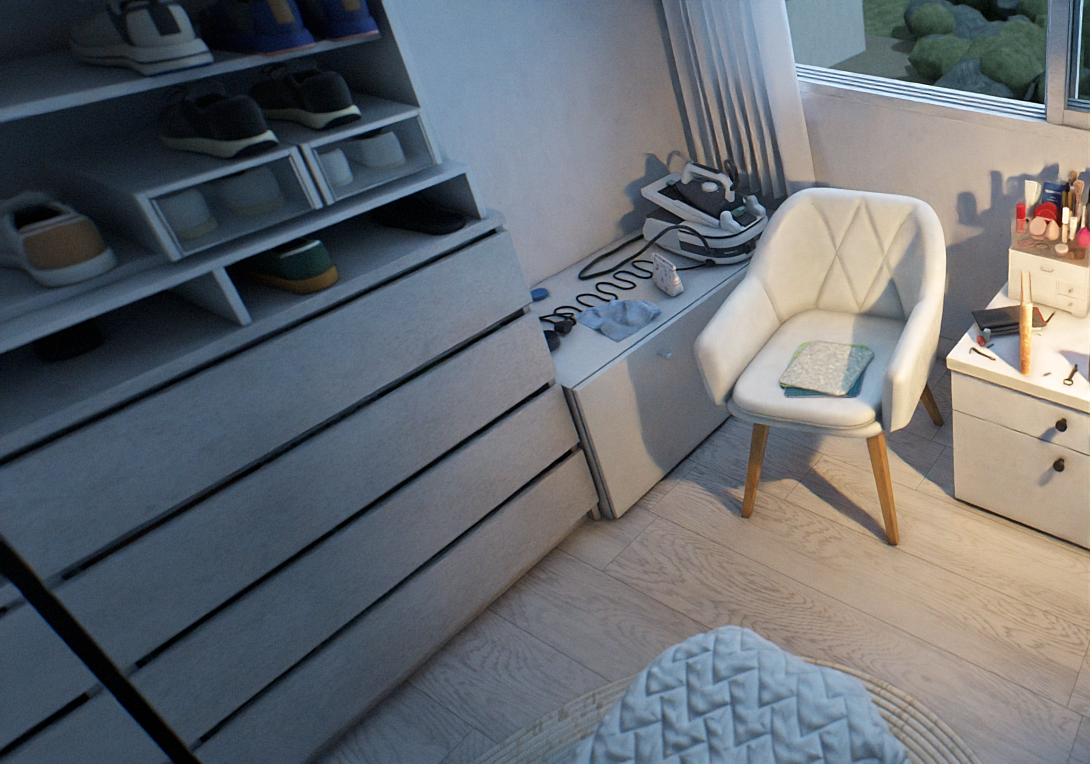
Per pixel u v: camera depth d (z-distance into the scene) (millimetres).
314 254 1374
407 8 1857
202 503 1294
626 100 2495
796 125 2519
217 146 1262
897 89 2485
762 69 2482
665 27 2583
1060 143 2207
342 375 1444
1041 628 1859
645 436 2140
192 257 1255
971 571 1995
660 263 2251
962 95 2434
